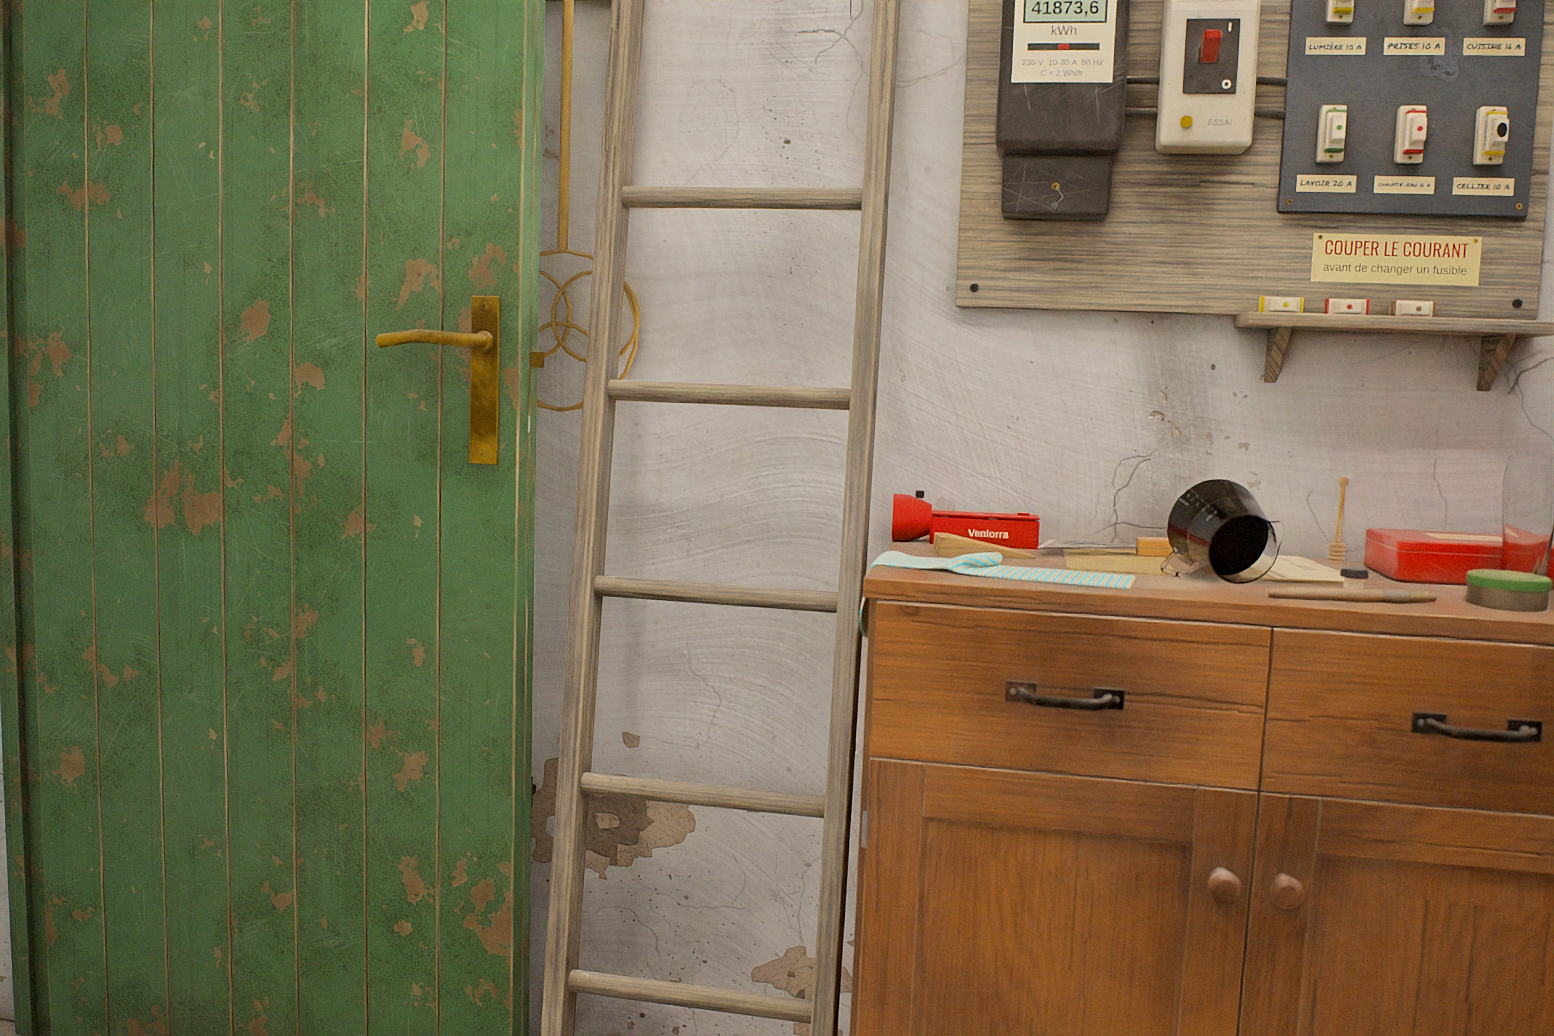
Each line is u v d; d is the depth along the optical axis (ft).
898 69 5.625
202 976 5.849
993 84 5.486
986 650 4.459
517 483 5.196
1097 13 5.079
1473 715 4.170
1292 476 5.471
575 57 5.898
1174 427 5.547
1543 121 5.085
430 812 5.445
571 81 5.763
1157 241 5.420
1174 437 5.551
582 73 5.899
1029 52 5.146
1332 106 5.144
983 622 4.451
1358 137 5.190
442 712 5.383
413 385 5.274
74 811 5.953
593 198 5.944
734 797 5.396
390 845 5.513
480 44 5.056
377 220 5.246
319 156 5.288
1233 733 4.325
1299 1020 4.379
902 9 5.598
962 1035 4.618
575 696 5.487
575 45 5.892
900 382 5.761
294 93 5.293
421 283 5.221
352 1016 5.651
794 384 5.854
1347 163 5.208
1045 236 5.507
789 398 5.431
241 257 5.431
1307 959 4.361
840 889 5.243
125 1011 5.990
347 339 5.334
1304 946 4.346
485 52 5.053
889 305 5.735
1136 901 4.449
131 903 5.916
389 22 5.149
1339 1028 4.356
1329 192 5.233
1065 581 4.554
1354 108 5.182
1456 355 5.297
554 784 6.287
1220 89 5.095
